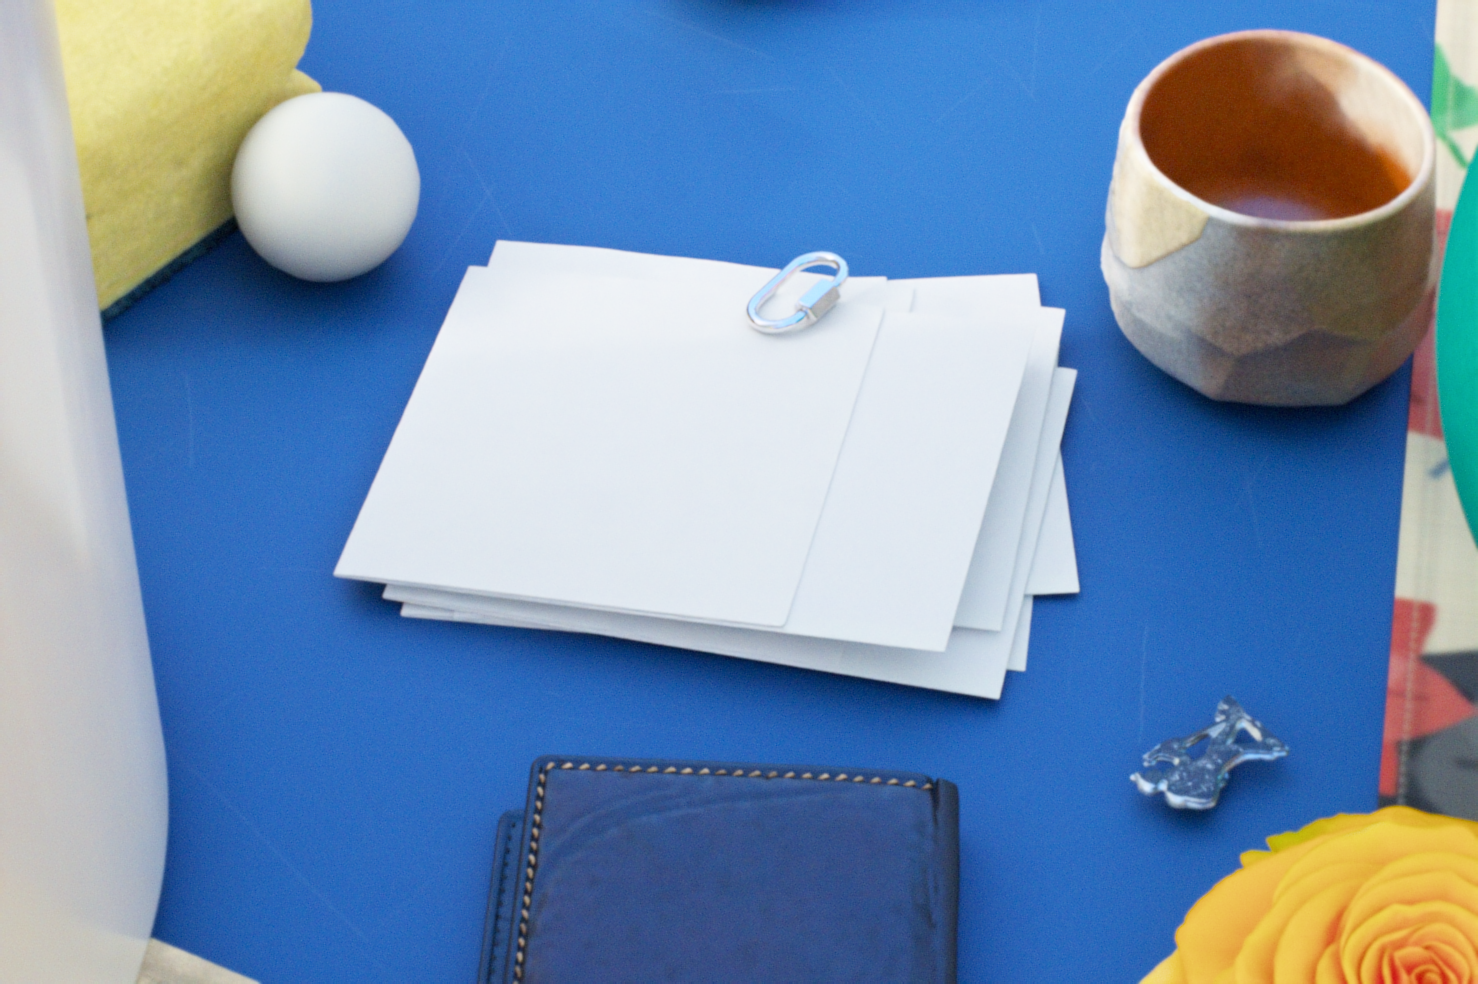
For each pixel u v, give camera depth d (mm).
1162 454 740
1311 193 768
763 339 747
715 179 799
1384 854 613
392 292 777
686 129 810
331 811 683
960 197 793
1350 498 731
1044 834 675
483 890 670
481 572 709
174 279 781
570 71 824
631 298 759
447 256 784
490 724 696
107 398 599
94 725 598
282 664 707
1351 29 829
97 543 587
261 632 713
